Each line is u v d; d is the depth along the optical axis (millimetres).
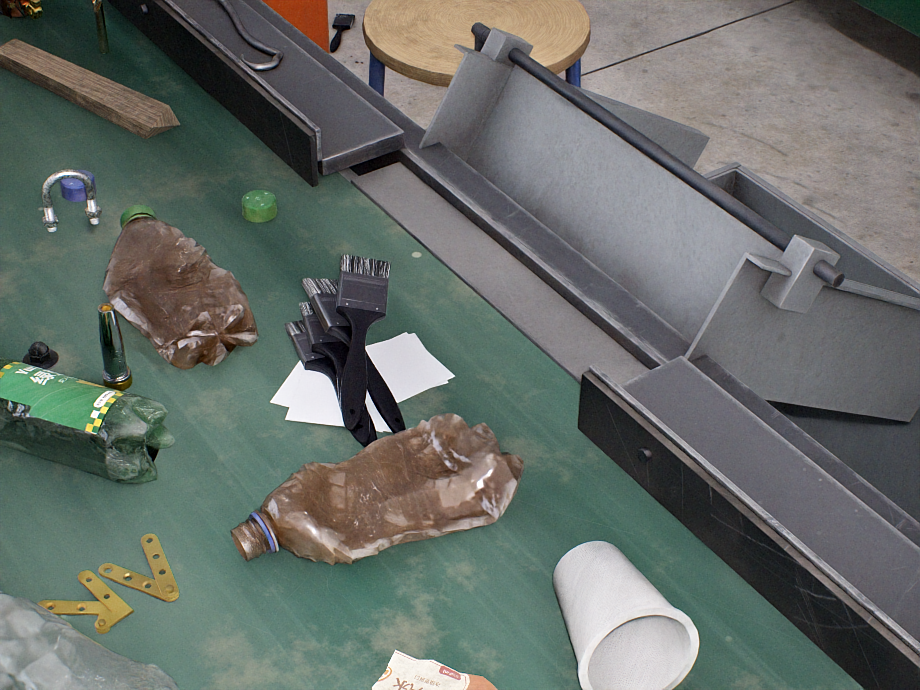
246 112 1547
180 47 1629
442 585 1106
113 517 1152
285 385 1267
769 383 1370
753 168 3082
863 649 1020
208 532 1142
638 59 3409
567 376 1281
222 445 1213
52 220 1417
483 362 1293
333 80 1582
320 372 1273
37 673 1042
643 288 1390
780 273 1255
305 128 1455
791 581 1060
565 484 1185
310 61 1611
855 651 1028
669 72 3367
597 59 3406
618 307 1333
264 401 1253
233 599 1093
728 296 1262
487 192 1464
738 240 1325
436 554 1128
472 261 1402
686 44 3463
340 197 1476
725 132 3184
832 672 1051
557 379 1278
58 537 1136
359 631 1073
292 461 1200
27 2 1725
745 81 3342
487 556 1128
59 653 1055
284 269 1388
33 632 1068
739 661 1057
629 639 1063
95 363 1286
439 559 1125
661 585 1108
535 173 1493
